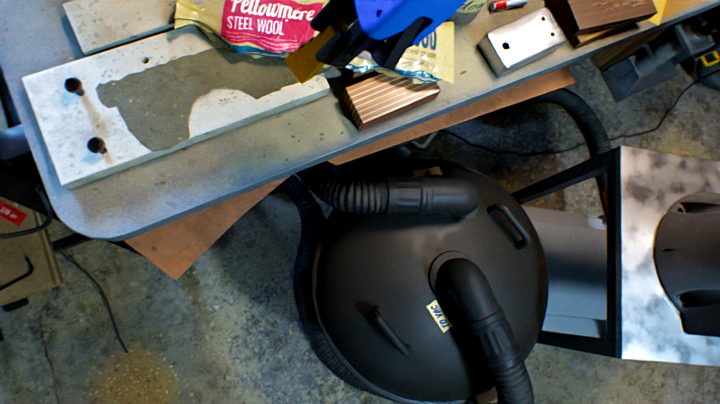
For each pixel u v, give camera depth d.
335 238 0.971
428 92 0.643
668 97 1.860
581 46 0.737
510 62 0.675
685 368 1.659
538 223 1.316
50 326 1.349
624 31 0.757
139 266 1.420
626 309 0.829
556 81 0.811
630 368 1.624
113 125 0.572
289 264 1.496
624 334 0.820
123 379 1.356
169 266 0.689
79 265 1.392
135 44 0.595
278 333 1.452
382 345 0.915
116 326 1.379
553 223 1.324
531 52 0.685
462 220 0.966
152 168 0.595
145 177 0.591
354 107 0.624
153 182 0.592
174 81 0.594
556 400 1.560
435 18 0.361
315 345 1.413
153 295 1.412
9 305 1.288
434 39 0.635
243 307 1.449
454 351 0.920
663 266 0.840
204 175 0.604
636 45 1.632
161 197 0.590
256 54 0.604
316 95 0.635
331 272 0.952
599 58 1.802
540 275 1.006
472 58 0.700
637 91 1.772
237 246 1.480
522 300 0.968
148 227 0.587
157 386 1.367
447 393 0.942
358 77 0.649
